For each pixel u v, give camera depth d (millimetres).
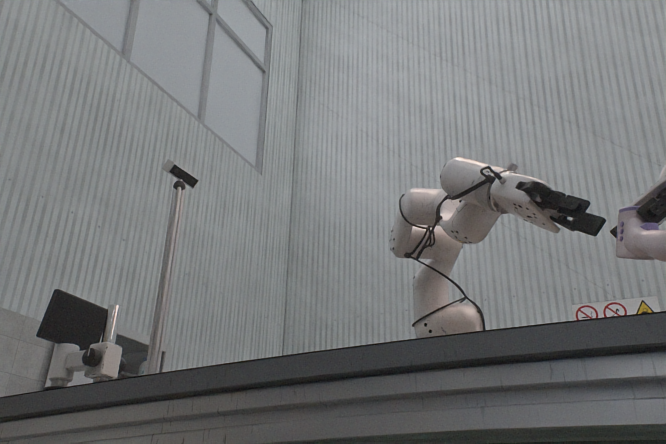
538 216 1119
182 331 5711
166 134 6019
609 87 6580
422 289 1661
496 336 492
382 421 518
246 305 6616
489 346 491
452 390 502
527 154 6677
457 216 1315
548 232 6262
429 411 504
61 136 4964
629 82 6503
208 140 6556
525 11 7381
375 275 6892
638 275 5774
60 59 5112
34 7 5004
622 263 5867
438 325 1624
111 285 5105
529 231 6339
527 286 6146
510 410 477
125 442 628
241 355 6398
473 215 1301
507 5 7513
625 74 6555
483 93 7199
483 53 7400
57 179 4851
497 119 6992
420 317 1645
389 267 6858
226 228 6551
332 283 7090
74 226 4904
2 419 706
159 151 5882
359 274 6991
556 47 7024
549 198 1085
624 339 452
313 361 555
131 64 5818
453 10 7846
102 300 5008
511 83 7083
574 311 5870
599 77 6662
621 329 455
